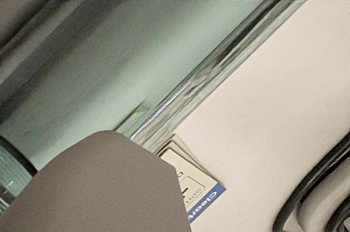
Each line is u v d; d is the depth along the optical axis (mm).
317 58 403
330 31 392
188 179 397
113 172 103
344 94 455
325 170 501
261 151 439
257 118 408
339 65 425
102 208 91
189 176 395
